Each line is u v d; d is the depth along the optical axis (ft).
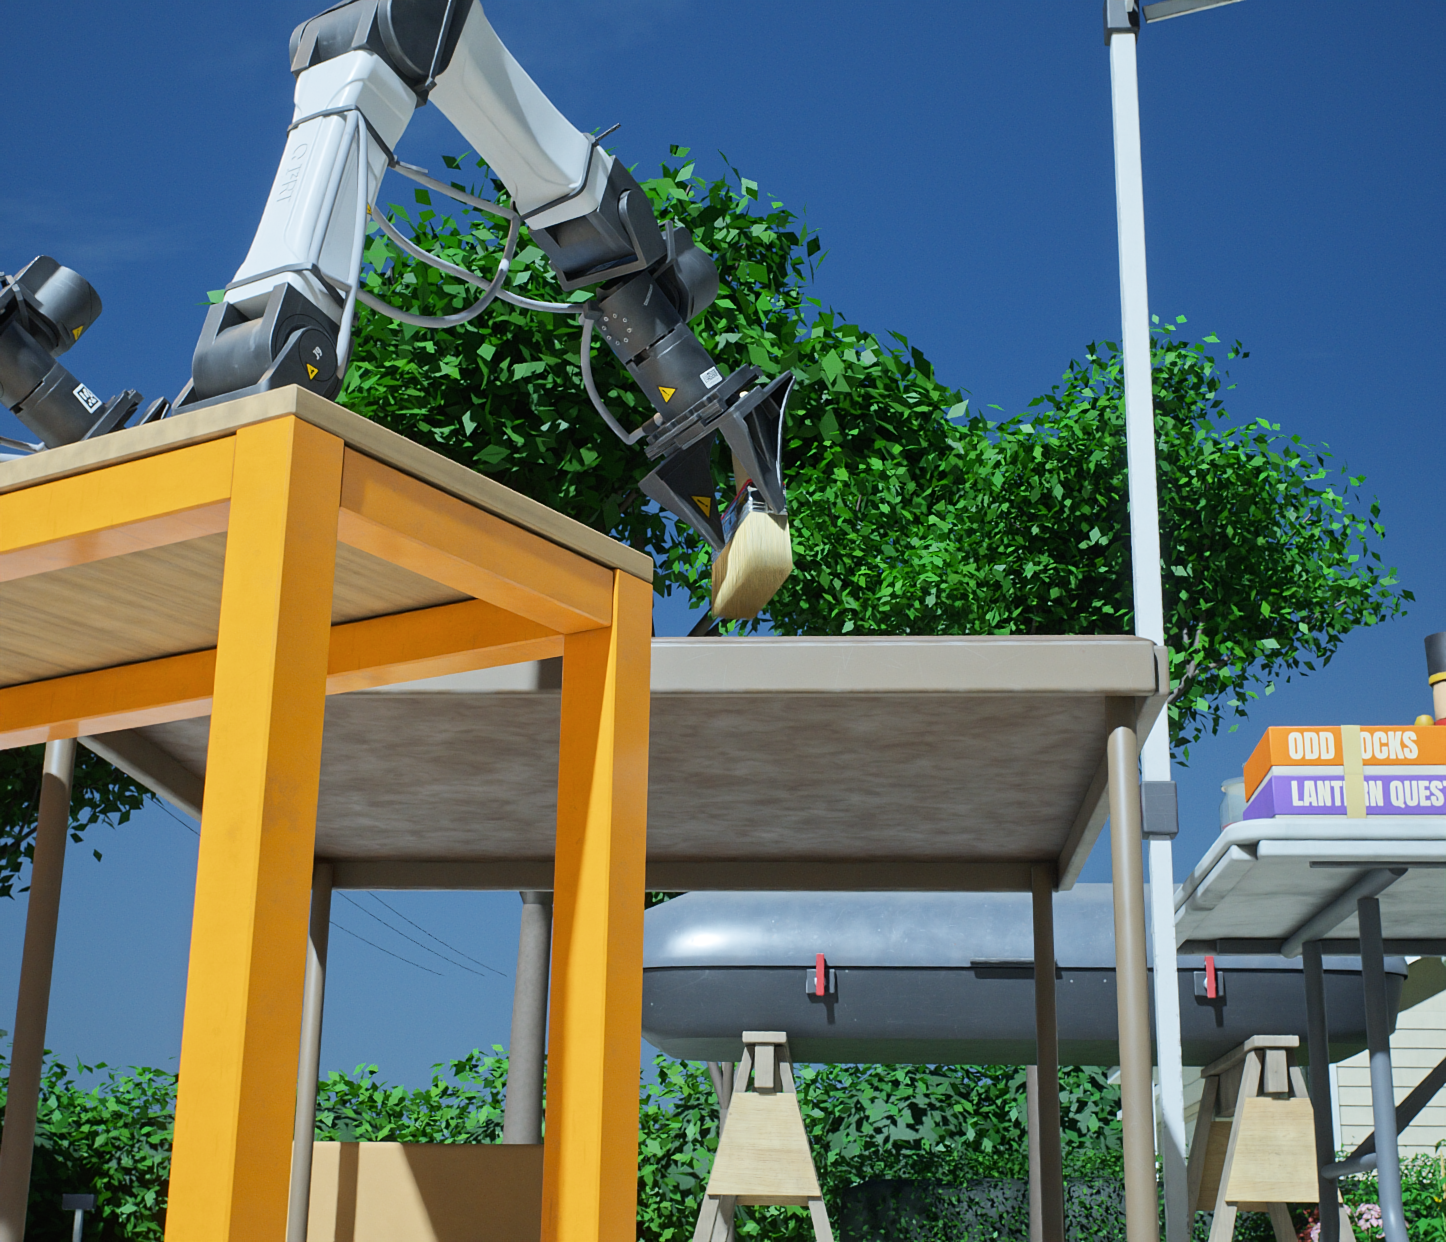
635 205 5.249
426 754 6.238
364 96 4.511
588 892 3.899
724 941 14.887
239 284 4.306
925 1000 14.700
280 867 3.183
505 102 4.952
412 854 7.749
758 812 6.958
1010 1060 16.137
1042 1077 7.424
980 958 14.639
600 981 3.833
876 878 7.756
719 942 14.889
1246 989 14.581
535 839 7.447
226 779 3.221
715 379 5.366
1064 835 7.250
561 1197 3.757
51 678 4.898
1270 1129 14.157
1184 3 9.395
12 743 5.004
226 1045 3.078
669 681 5.149
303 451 3.364
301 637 3.297
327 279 4.261
